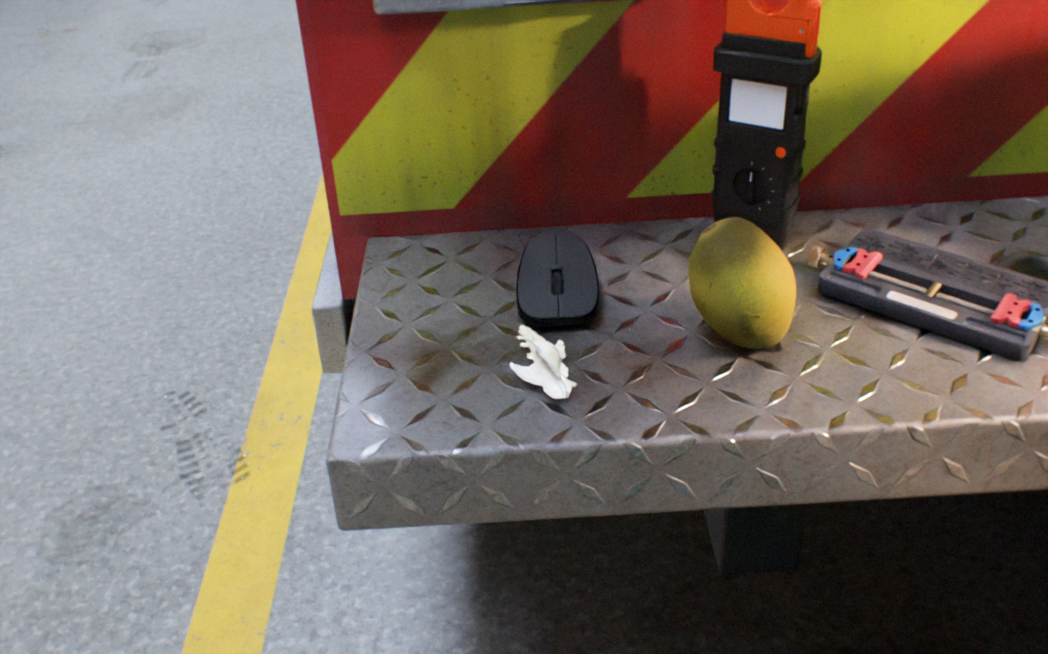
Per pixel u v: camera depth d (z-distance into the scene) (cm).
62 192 230.7
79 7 350.4
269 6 339.4
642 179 84.7
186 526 141.1
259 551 136.4
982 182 85.7
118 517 143.3
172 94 277.5
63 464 153.3
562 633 122.7
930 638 119.3
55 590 132.7
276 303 187.3
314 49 78.4
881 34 78.8
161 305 188.8
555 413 66.0
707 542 133.5
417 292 79.0
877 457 64.5
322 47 78.2
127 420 161.2
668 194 85.5
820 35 78.8
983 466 65.1
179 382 168.8
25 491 148.8
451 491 65.0
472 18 77.4
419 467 63.9
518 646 121.5
